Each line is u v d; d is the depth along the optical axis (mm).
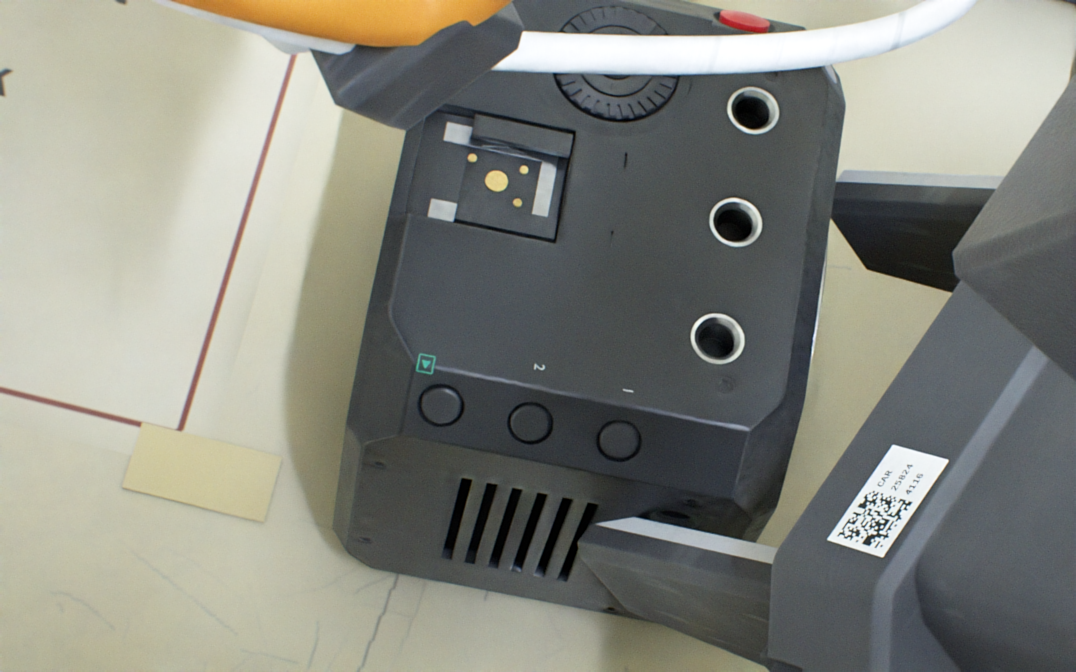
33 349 519
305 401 526
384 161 548
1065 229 234
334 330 532
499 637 515
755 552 431
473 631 514
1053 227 235
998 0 589
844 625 400
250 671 504
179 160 540
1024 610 383
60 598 502
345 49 243
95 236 530
